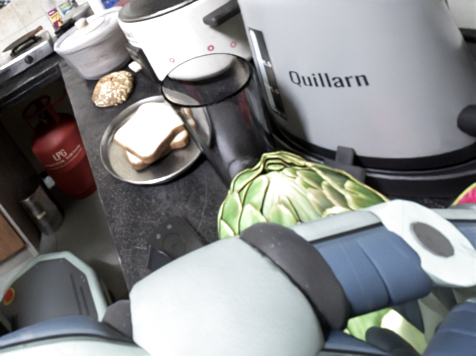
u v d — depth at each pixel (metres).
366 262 0.050
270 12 0.232
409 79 0.193
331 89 0.220
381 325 0.100
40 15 1.679
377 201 0.121
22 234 1.256
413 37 0.187
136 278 0.262
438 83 0.190
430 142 0.199
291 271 0.050
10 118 1.761
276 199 0.131
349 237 0.054
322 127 0.238
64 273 0.893
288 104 0.259
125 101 0.560
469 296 0.055
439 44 0.188
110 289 0.989
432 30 0.187
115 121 0.494
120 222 0.323
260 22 0.247
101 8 0.867
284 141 0.283
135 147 0.385
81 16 1.215
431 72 0.190
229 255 0.053
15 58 1.226
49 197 1.365
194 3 0.402
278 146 0.295
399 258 0.050
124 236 0.305
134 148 0.384
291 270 0.050
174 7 0.411
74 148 1.367
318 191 0.124
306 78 0.231
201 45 0.418
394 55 0.192
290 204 0.125
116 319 0.050
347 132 0.225
